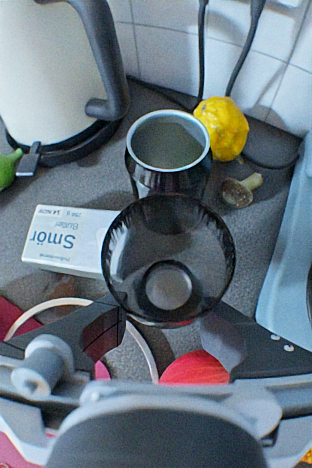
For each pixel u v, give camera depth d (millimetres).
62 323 106
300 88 234
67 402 64
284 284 199
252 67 243
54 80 208
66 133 269
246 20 193
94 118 278
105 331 124
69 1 125
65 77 212
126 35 275
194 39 244
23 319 228
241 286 242
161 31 251
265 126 307
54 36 173
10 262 264
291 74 224
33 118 237
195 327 232
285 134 301
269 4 165
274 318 191
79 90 235
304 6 148
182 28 236
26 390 56
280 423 59
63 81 214
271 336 99
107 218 227
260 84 259
